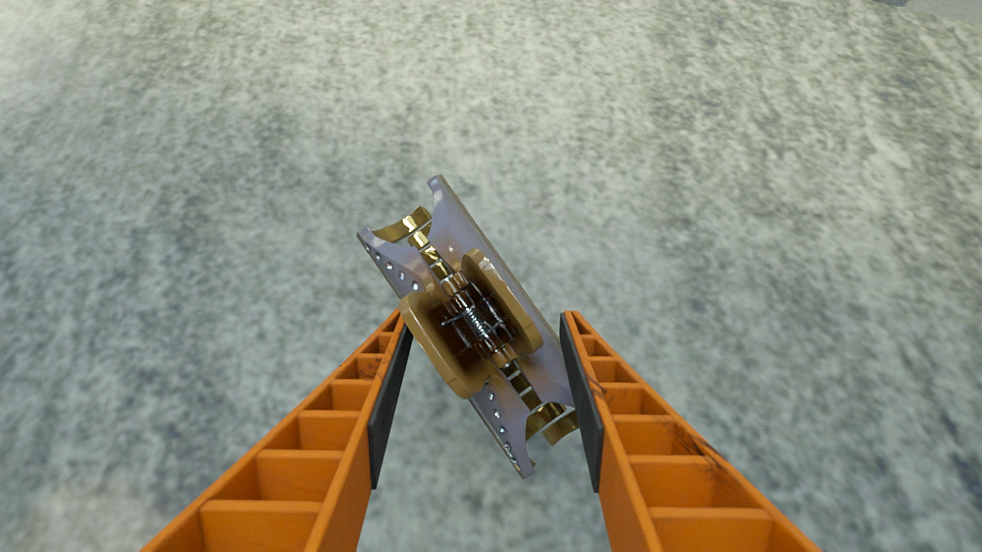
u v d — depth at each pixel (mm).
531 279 290
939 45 389
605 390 125
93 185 315
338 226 304
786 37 390
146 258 292
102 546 225
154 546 79
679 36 388
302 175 321
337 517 89
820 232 308
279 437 107
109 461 241
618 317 280
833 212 315
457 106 351
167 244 297
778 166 331
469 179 322
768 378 265
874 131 347
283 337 271
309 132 338
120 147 329
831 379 266
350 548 98
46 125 337
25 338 269
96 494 235
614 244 302
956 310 285
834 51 384
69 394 256
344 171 323
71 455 242
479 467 243
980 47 388
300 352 268
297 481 101
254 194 314
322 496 102
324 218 307
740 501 93
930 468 246
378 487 238
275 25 387
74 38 376
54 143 330
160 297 281
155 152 328
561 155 332
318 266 291
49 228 300
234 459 243
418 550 226
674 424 112
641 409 125
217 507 87
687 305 284
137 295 281
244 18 390
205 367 263
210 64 366
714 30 392
